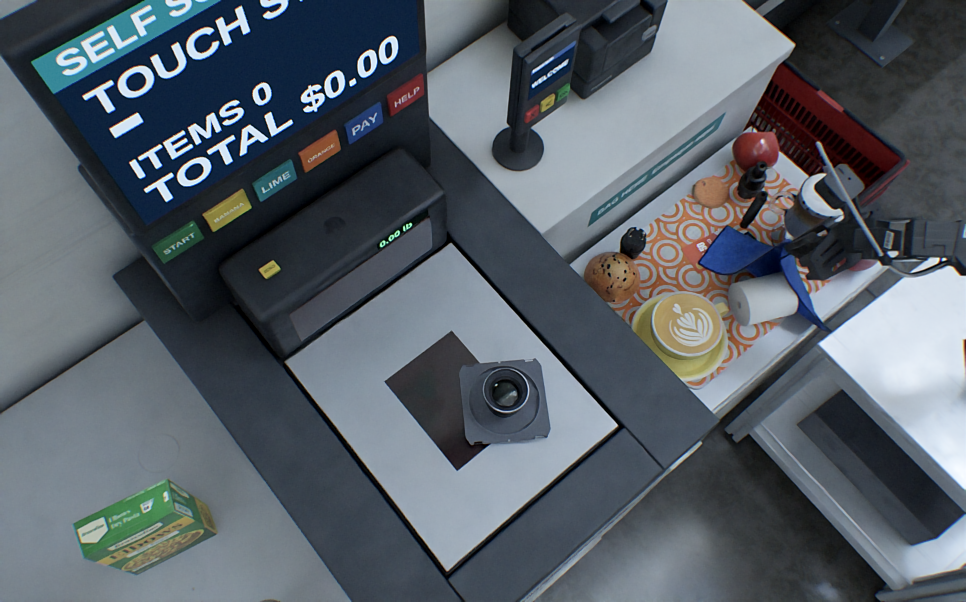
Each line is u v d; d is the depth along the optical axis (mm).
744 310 1397
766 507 1961
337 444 1151
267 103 940
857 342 1499
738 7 1447
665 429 1164
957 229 1124
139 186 906
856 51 2462
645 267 1477
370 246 1121
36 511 1267
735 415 2044
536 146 1330
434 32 1361
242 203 1058
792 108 2086
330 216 1133
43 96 746
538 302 1235
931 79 2426
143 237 991
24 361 1302
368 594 1078
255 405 1171
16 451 1301
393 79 1083
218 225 1060
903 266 2202
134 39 762
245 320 1222
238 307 1238
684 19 1437
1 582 1230
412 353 1202
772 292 1382
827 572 1909
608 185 1317
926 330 1509
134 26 752
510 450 1150
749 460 2002
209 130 911
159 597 1222
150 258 1030
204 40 815
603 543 1925
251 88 906
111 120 814
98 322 1349
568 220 1315
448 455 1146
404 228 1140
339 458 1143
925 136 2353
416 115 1183
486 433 1145
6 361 1275
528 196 1304
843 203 1184
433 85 1382
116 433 1313
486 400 1115
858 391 1487
